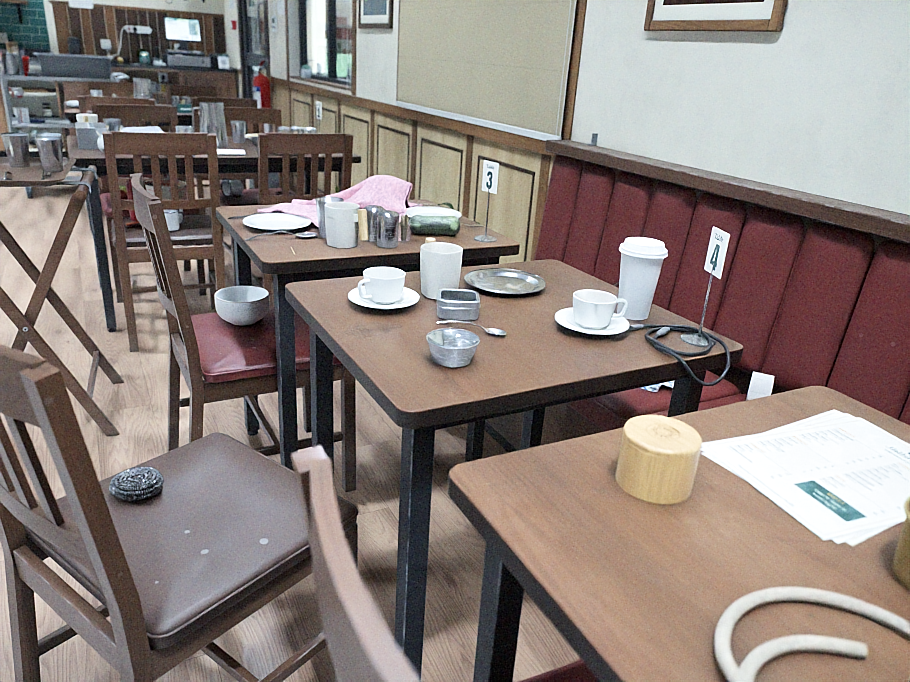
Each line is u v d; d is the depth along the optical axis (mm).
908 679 597
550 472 860
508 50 2852
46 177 2071
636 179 2214
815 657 613
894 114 1567
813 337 1697
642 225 2210
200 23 7494
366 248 1766
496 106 2983
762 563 726
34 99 7033
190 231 2930
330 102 4895
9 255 3979
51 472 2071
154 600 1015
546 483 837
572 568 700
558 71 2580
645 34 2199
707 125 2030
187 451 1383
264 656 1502
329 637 525
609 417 1721
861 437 992
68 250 4141
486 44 2993
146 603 1010
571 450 912
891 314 1534
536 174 2811
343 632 476
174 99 4643
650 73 2201
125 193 3348
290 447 1863
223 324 2002
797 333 1733
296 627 1582
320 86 5053
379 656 427
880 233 1521
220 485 1285
